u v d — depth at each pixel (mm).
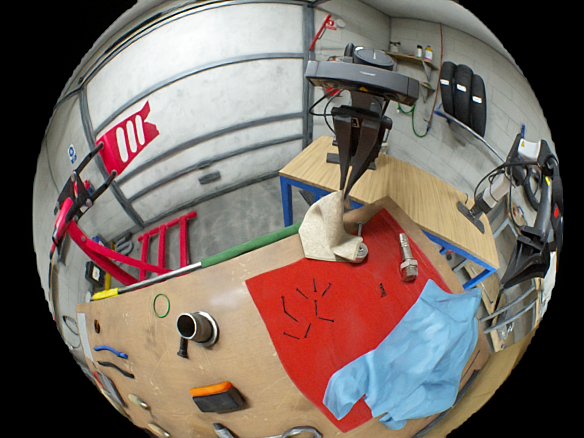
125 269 990
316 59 1031
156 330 154
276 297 226
